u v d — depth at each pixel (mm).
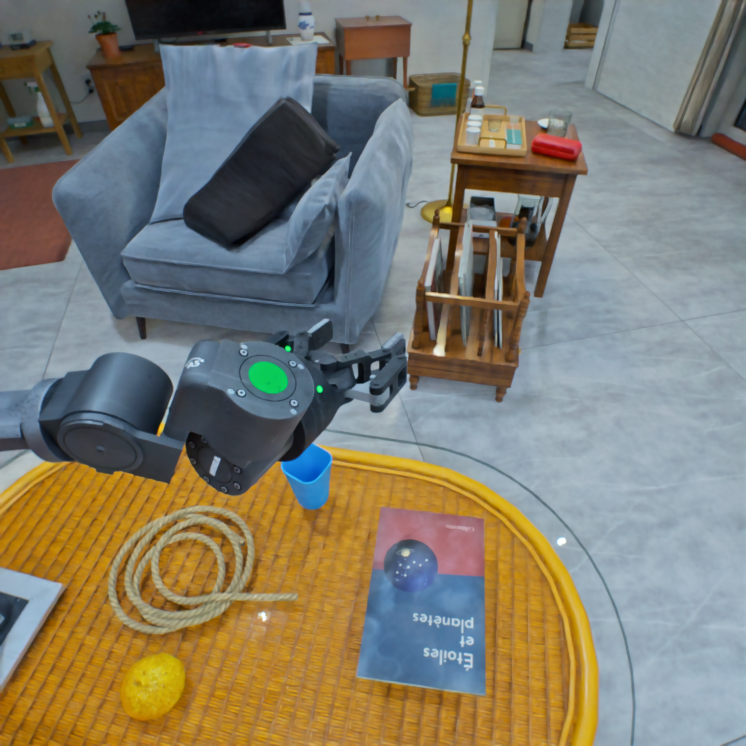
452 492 804
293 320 1553
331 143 1591
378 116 1739
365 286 1446
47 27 2964
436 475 822
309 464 763
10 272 2147
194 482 811
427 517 673
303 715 583
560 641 640
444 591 602
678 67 3231
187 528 756
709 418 1538
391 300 1980
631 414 1552
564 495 1346
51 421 284
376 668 542
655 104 3489
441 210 2468
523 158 1640
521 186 1694
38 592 656
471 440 1482
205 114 1563
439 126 3433
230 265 1445
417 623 575
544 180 1663
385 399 393
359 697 597
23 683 599
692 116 3180
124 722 574
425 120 3523
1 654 599
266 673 616
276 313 1546
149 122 1667
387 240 1488
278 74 1581
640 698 997
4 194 2715
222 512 749
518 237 1584
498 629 650
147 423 296
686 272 2129
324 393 369
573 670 609
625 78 3723
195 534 723
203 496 799
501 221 2015
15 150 3213
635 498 1337
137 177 1588
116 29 2812
